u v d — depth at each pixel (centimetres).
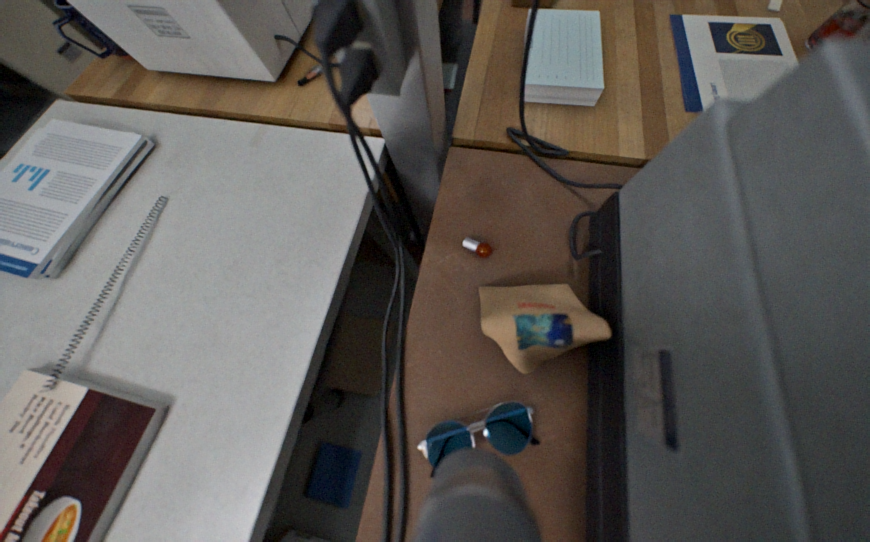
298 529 81.6
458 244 36.2
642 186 24.0
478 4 152.3
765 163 13.5
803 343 10.8
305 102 47.1
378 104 32.9
